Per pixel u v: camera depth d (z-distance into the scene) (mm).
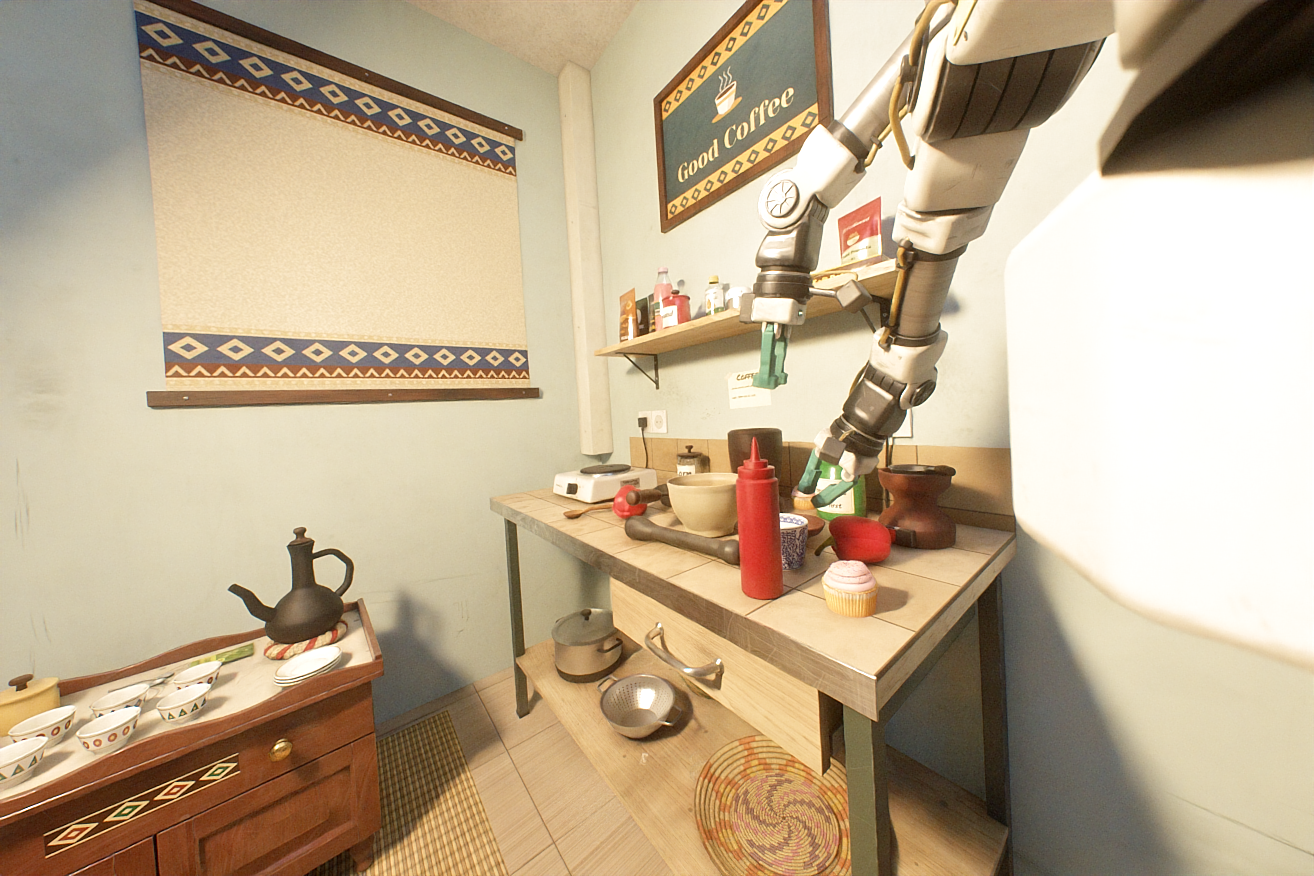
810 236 434
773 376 473
